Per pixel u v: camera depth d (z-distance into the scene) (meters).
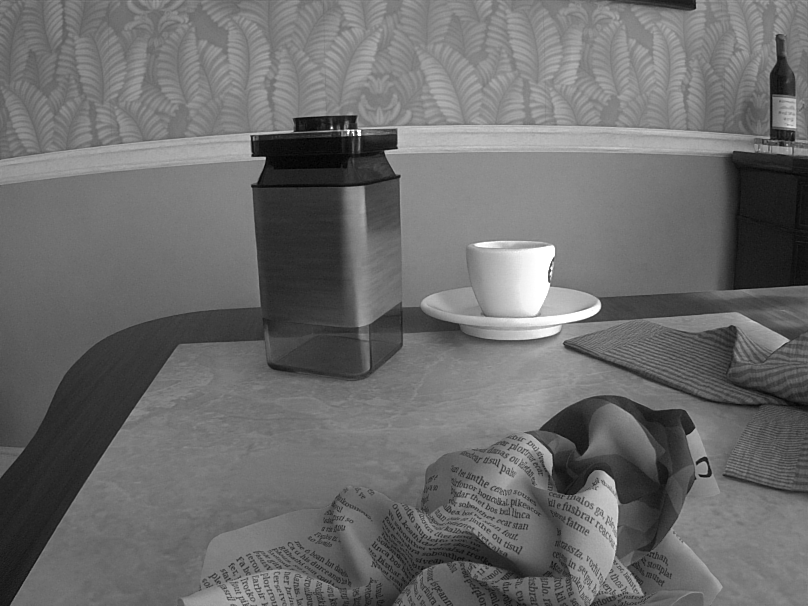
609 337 0.399
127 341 0.434
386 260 0.361
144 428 0.294
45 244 1.451
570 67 1.462
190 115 1.412
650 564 0.173
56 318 1.501
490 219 1.542
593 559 0.146
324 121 0.334
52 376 1.539
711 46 1.473
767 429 0.257
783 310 0.461
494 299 0.412
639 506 0.172
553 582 0.144
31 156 1.380
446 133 1.463
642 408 0.197
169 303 1.521
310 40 1.394
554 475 0.182
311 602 0.164
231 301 1.535
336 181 0.324
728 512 0.208
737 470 0.230
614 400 0.195
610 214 1.566
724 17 1.454
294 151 0.326
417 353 0.393
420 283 1.567
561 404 0.313
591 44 1.451
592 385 0.334
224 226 1.487
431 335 0.426
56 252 1.459
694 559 0.163
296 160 0.335
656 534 0.163
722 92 1.508
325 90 1.428
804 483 0.210
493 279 0.406
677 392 0.318
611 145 1.512
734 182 1.575
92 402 0.329
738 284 1.593
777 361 0.308
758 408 0.290
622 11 1.434
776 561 0.176
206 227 1.483
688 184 1.565
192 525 0.217
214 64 1.386
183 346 0.414
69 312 1.501
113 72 1.364
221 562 0.179
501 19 1.419
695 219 1.591
